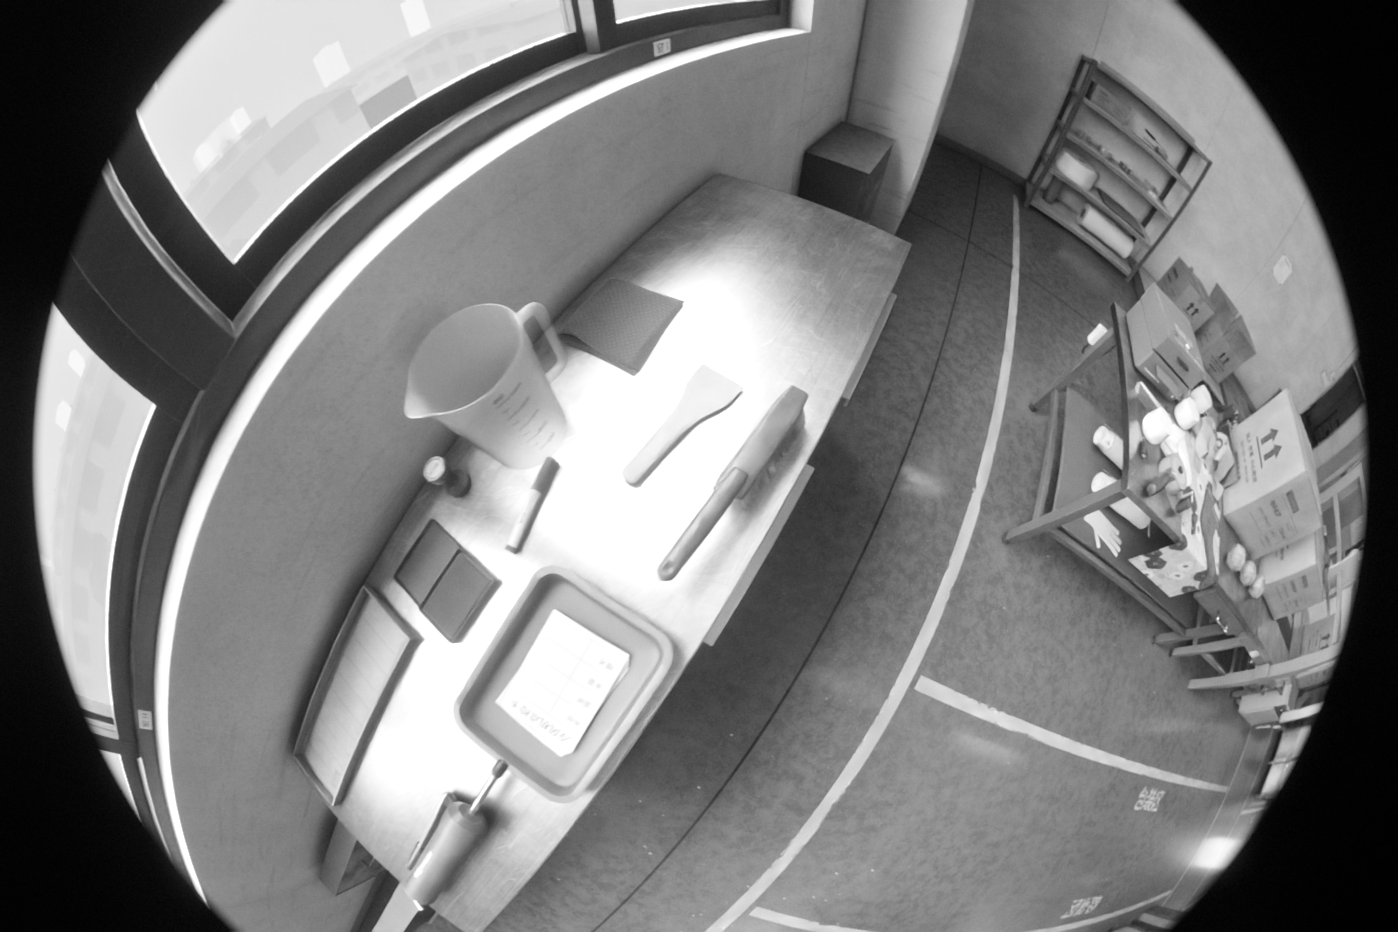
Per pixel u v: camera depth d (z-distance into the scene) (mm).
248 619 276
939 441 1399
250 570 276
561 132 411
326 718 378
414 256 350
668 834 936
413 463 502
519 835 348
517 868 325
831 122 1195
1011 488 1320
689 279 653
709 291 641
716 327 612
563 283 607
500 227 435
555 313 631
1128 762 785
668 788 1002
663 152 608
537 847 343
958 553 1243
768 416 487
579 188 508
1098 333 977
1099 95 938
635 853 904
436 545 494
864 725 1056
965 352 1552
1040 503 1102
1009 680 1059
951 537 1266
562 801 351
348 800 331
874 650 1145
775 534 540
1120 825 625
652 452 526
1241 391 1408
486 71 338
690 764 1034
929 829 875
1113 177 1503
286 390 274
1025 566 1207
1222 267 1071
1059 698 998
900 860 835
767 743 1053
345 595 449
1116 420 1421
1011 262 1812
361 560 465
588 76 430
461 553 481
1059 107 1389
